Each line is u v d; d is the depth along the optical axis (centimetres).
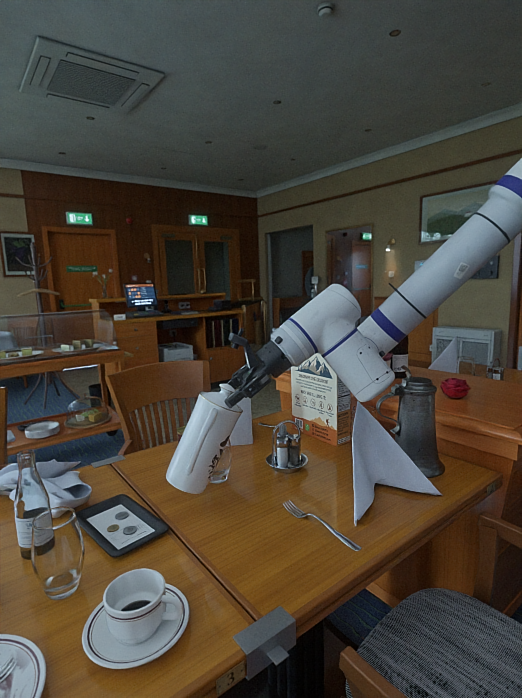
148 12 261.2
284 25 279.3
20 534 74.7
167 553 76.2
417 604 94.9
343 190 627.5
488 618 90.2
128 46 297.4
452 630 87.2
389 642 85.1
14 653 54.6
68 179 593.9
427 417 101.6
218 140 499.3
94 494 98.8
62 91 353.8
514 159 438.6
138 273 672.0
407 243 552.1
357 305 87.3
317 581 67.8
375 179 579.6
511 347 462.8
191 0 251.5
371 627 146.1
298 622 60.8
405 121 459.2
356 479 87.4
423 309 93.2
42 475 97.8
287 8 262.0
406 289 94.2
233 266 783.4
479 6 266.5
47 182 578.1
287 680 113.3
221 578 69.2
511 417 109.0
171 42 294.3
